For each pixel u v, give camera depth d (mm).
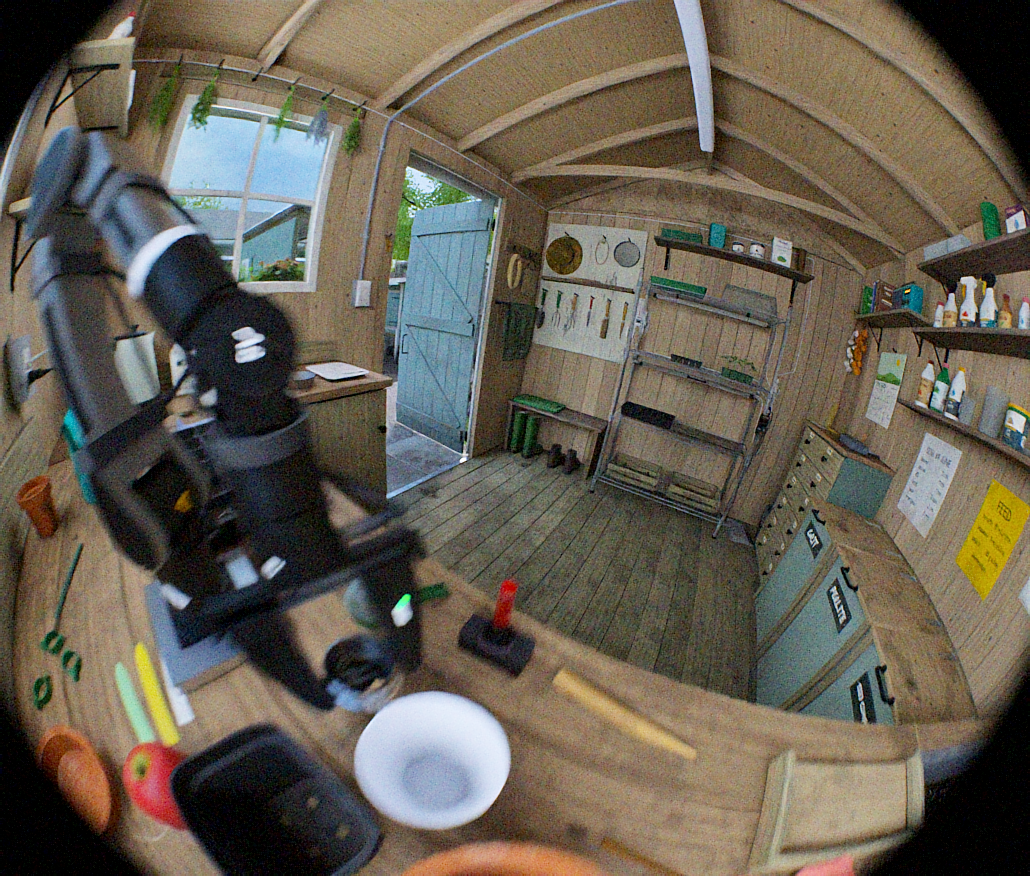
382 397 1160
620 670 262
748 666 979
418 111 1110
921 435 653
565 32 682
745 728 174
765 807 83
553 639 298
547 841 104
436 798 132
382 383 1121
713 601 1396
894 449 856
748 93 749
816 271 1483
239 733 88
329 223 1084
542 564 1620
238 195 728
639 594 1457
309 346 1208
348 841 79
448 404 2601
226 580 243
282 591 144
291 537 141
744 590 1459
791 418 1839
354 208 1147
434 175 1672
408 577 193
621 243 2176
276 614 138
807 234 1432
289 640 140
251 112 577
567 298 2555
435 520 1837
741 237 1728
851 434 1339
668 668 1035
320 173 963
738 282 1846
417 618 192
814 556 859
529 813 127
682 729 191
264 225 3340
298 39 447
